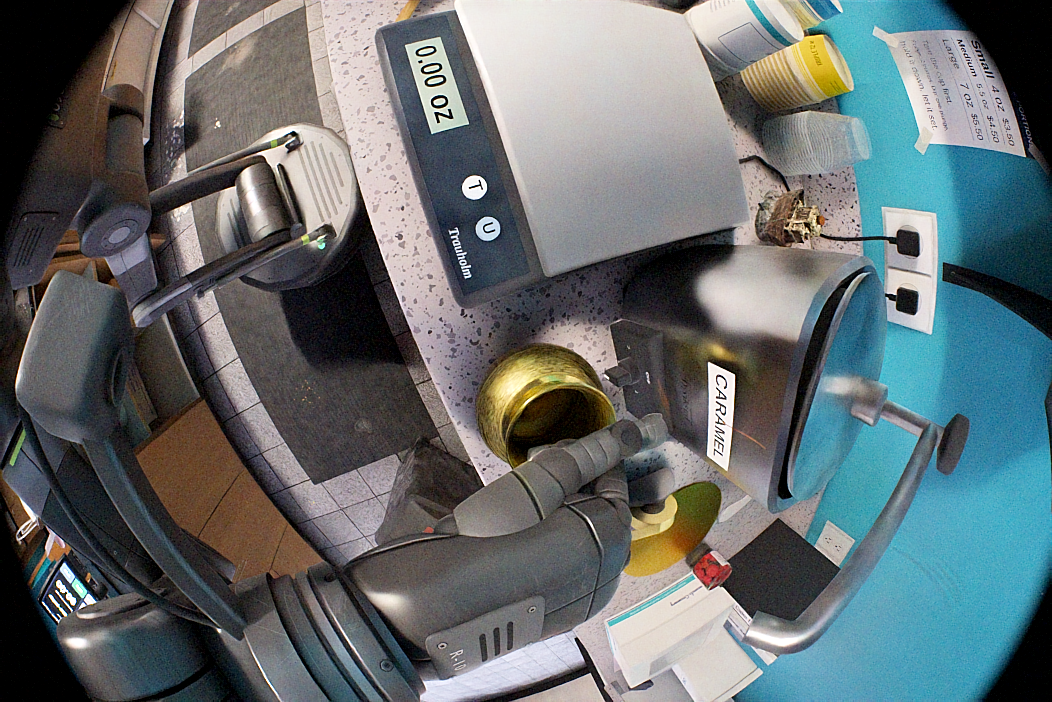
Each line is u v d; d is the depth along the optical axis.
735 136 0.293
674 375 0.244
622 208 0.208
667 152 0.202
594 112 0.178
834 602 0.067
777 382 0.146
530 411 0.319
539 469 0.114
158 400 0.697
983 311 0.118
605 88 0.172
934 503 0.228
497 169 0.188
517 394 0.232
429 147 0.170
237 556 0.676
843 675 0.366
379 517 1.311
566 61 0.158
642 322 0.269
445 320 0.272
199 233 0.693
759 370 0.157
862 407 0.146
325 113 0.740
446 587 0.075
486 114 0.173
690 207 0.223
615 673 0.753
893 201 0.219
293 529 1.081
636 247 0.221
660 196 0.213
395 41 0.129
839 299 0.146
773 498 0.175
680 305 0.223
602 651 0.620
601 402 0.232
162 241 0.604
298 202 0.653
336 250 0.742
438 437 1.279
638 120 0.187
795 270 0.153
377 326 1.070
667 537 0.481
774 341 0.146
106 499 0.066
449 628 0.070
